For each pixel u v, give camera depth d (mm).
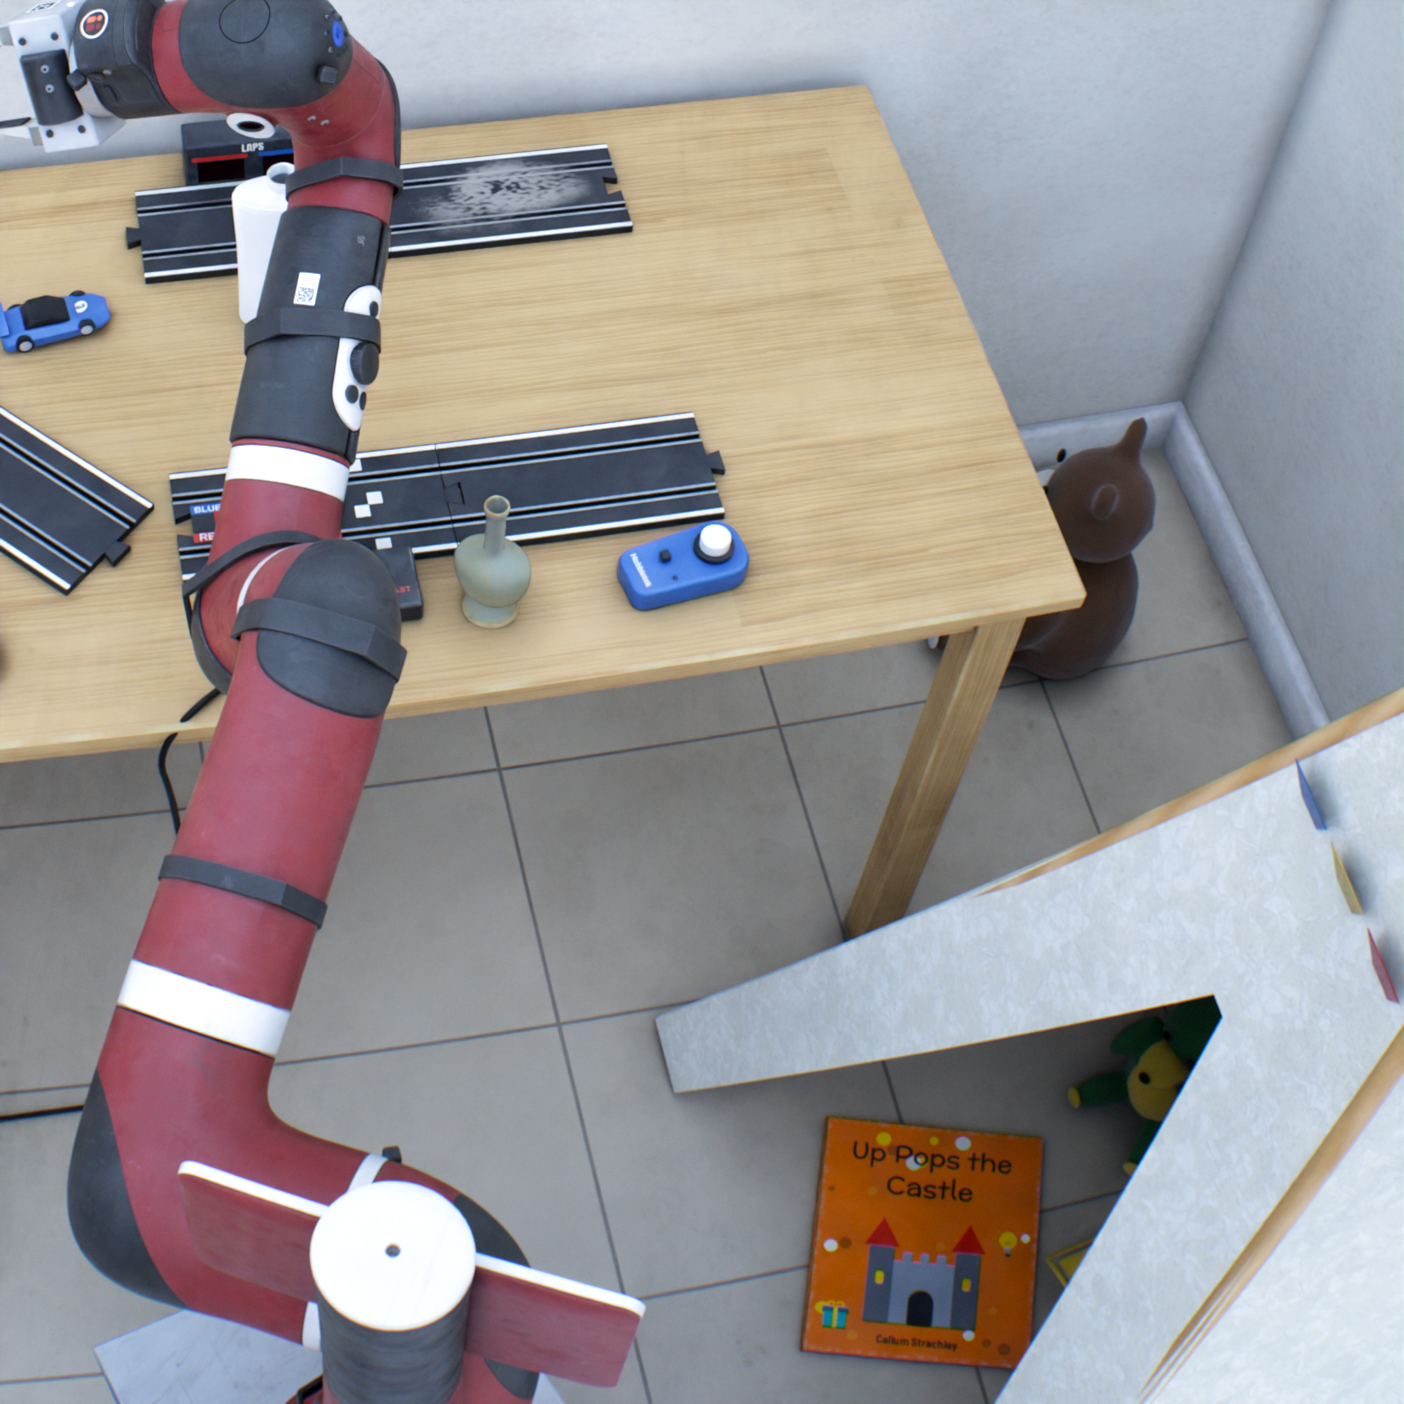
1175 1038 2121
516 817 2510
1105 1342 1557
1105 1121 2251
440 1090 2262
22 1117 2199
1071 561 1916
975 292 2651
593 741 2588
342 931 2394
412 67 2232
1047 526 1941
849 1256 2128
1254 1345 1498
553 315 2092
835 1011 1997
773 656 1850
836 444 1998
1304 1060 1432
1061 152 2509
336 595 1461
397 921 2407
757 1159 2217
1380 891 1399
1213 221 2652
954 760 2115
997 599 1883
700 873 2467
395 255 2131
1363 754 1439
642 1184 2192
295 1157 1300
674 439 1988
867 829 2515
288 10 1607
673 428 1993
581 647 1833
